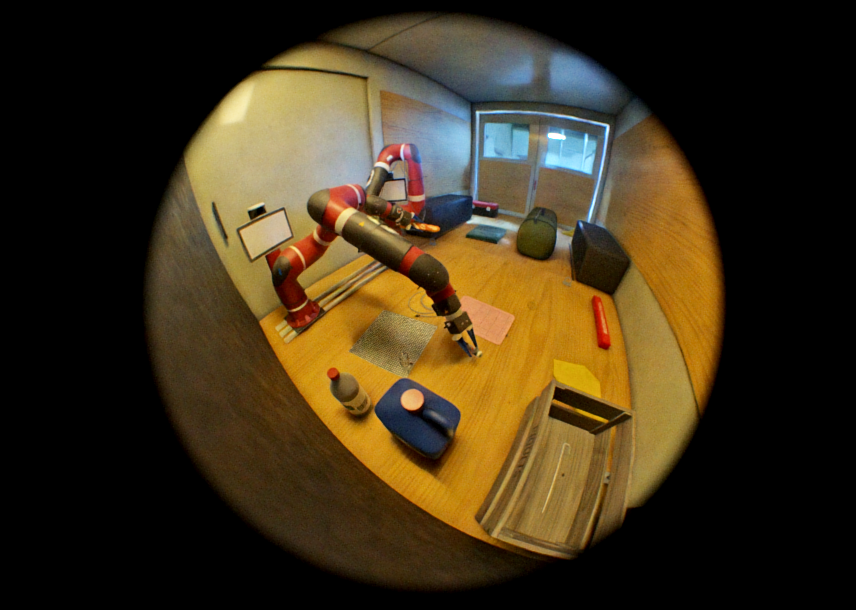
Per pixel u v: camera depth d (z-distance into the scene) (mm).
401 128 1197
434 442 326
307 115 656
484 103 1665
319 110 690
